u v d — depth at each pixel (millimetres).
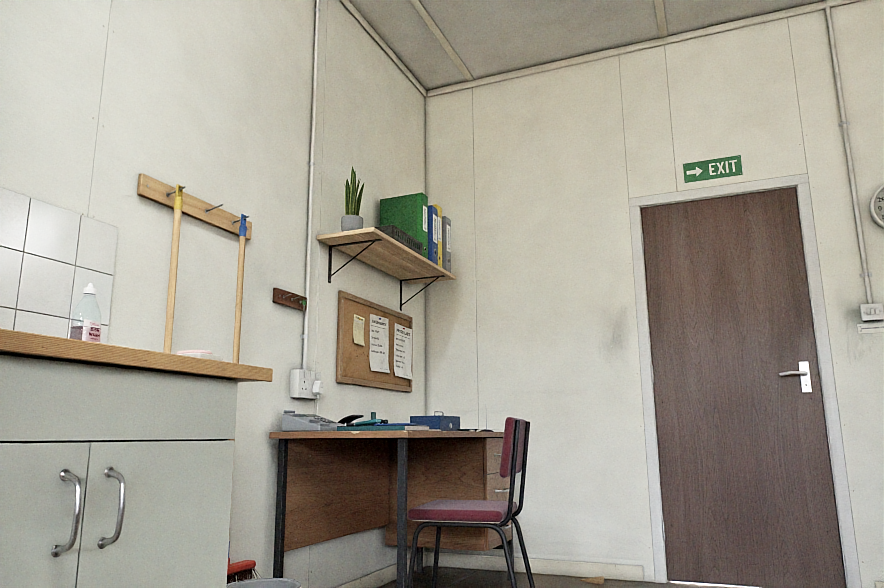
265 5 2806
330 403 3007
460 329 3983
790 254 3366
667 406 3458
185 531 1409
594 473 3523
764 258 3410
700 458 3350
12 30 1740
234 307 2457
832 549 3060
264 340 2605
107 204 1971
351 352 3195
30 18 1791
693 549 3285
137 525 1296
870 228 3233
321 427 2509
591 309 3695
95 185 1938
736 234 3485
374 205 3583
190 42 2362
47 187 1795
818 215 3334
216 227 2404
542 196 3939
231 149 2520
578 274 3762
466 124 4237
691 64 3736
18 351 1064
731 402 3343
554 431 3648
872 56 3376
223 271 2419
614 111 3863
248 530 2423
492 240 4012
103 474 1236
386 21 3658
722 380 3379
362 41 3619
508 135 4104
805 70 3490
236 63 2592
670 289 3564
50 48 1840
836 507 3088
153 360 1317
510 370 3812
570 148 3927
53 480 1143
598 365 3622
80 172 1895
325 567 2858
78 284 1848
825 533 3083
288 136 2881
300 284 2868
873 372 3115
